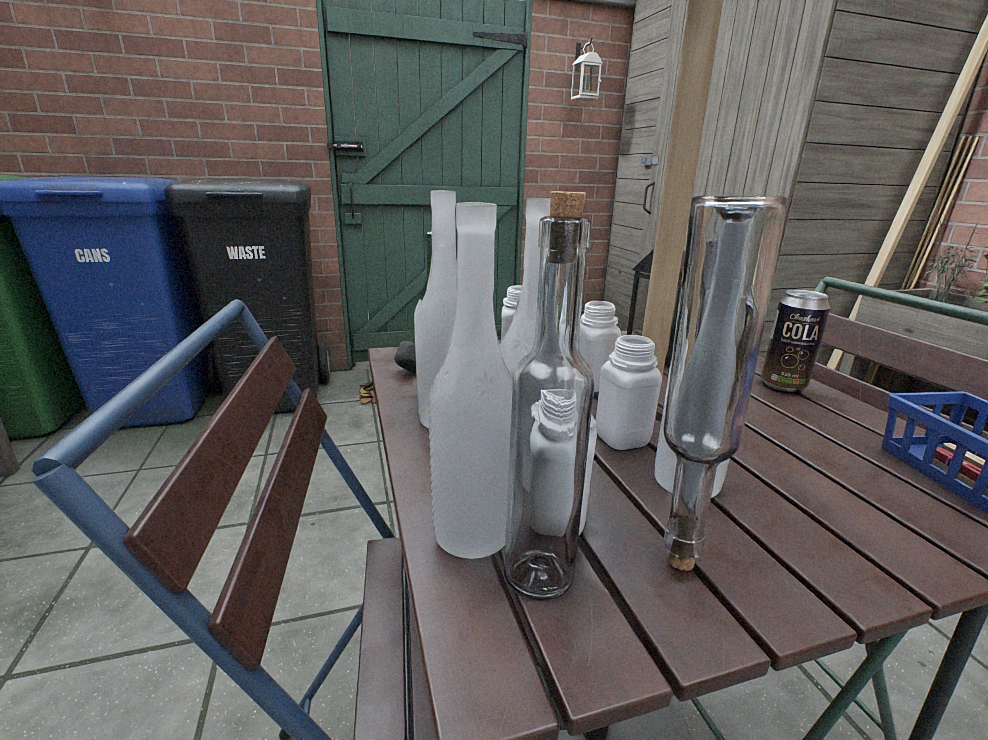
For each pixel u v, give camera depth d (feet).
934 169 5.905
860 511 1.594
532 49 7.809
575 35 7.915
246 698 3.336
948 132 5.464
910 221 6.091
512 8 7.593
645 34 7.751
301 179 7.545
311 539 4.790
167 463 5.931
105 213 5.489
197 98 6.821
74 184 5.339
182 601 1.135
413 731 1.735
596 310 2.294
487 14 7.526
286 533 1.619
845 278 6.121
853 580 1.316
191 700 3.311
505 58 7.764
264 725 3.177
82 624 3.829
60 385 6.586
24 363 5.950
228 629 1.178
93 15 6.210
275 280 6.354
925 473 1.805
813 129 5.231
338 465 2.526
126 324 6.075
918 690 3.509
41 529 4.802
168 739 3.080
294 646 3.712
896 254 6.222
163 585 1.105
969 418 5.985
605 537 1.449
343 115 7.467
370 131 7.650
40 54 6.199
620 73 8.330
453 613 1.185
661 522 1.519
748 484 1.721
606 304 2.386
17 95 6.275
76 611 3.938
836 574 1.335
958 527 1.531
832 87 5.116
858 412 2.285
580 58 7.719
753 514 1.567
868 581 1.314
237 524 4.966
